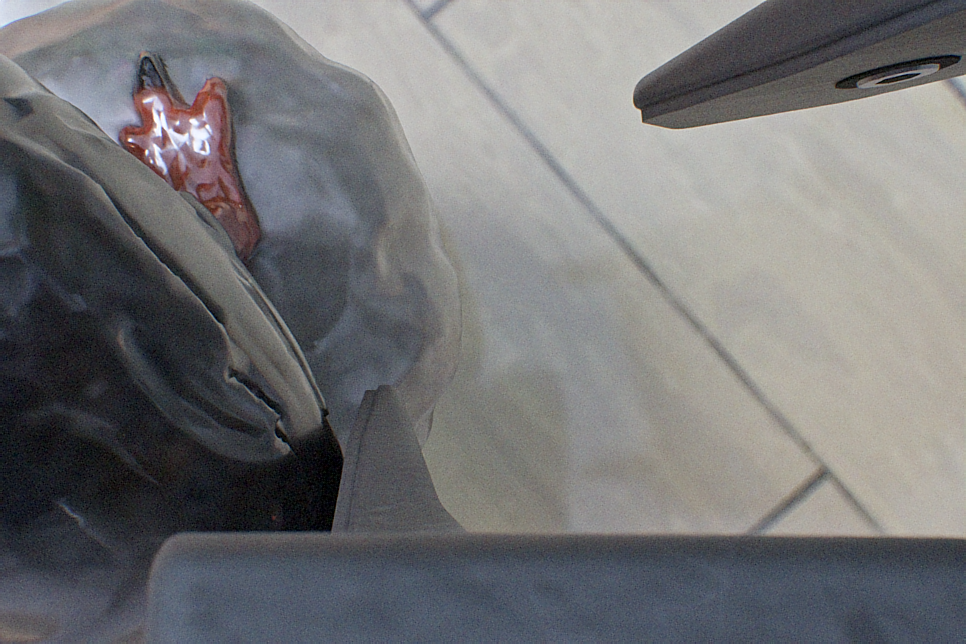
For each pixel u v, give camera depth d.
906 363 0.247
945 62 0.109
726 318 0.248
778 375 0.247
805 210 0.248
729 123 0.249
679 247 0.248
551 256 0.249
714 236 0.248
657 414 0.247
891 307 0.248
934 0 0.090
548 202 0.249
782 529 0.246
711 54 0.108
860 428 0.247
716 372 0.247
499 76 0.250
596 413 0.247
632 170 0.249
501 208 0.249
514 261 0.249
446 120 0.250
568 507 0.247
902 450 0.247
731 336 0.248
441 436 0.248
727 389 0.247
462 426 0.248
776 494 0.246
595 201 0.249
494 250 0.249
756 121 0.249
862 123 0.249
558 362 0.248
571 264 0.248
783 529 0.246
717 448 0.247
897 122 0.249
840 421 0.247
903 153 0.249
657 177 0.249
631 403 0.247
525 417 0.248
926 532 0.246
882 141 0.249
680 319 0.248
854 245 0.248
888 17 0.093
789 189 0.249
